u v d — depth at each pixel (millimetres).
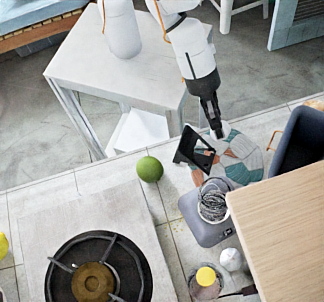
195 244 808
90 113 1973
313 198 293
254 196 301
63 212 787
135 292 691
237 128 926
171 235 824
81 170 926
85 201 792
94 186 902
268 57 2001
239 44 2067
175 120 1016
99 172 918
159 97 982
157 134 1577
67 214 784
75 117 1283
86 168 927
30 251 755
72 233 763
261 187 303
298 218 287
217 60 2031
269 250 279
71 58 1087
